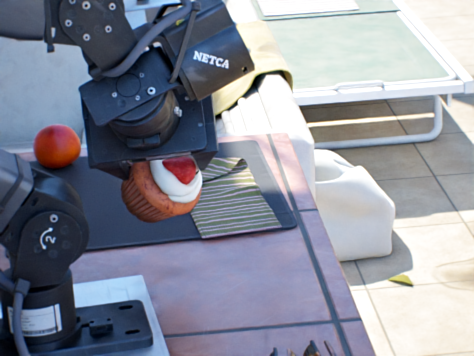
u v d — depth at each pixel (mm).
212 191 1446
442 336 2876
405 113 4232
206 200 1424
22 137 2424
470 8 5383
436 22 5211
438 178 3713
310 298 1211
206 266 1283
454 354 2801
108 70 1028
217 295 1225
